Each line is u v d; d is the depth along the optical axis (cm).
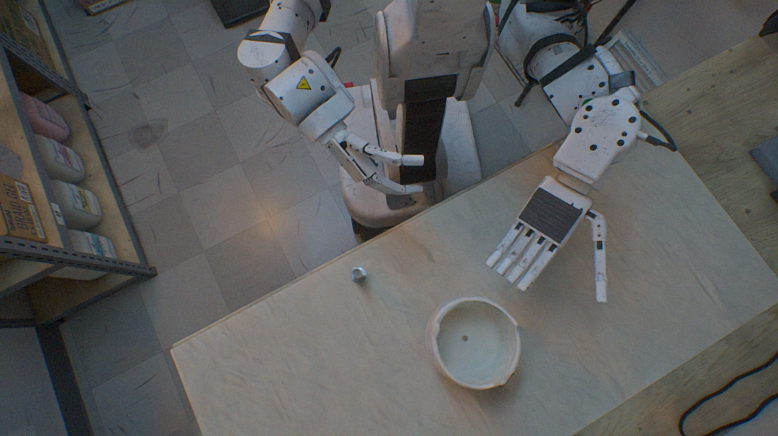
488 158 182.8
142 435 153.4
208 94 190.7
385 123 133.0
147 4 203.7
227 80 192.7
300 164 181.8
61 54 186.7
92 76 193.0
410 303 78.4
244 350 76.1
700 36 132.6
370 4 204.0
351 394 74.2
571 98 56.7
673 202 83.8
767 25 109.5
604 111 52.4
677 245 81.5
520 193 84.2
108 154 182.8
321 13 72.5
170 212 175.9
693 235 82.0
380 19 71.9
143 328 163.4
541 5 72.0
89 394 157.1
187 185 179.1
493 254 62.9
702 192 84.4
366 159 61.0
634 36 154.1
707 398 73.8
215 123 186.9
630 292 79.0
